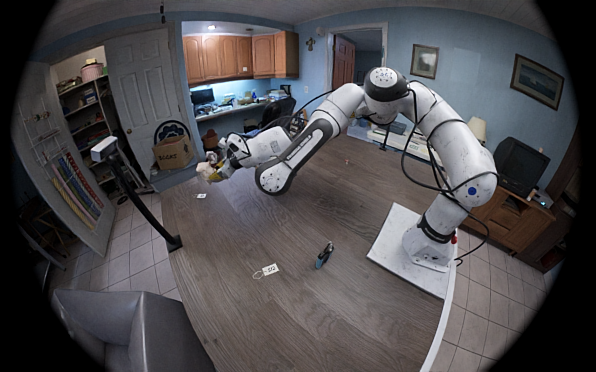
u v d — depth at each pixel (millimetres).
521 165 383
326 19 1609
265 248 433
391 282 299
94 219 642
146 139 1272
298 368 131
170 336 176
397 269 320
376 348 150
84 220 496
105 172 1276
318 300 287
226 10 1241
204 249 402
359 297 281
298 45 2155
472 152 177
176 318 258
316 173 805
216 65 1905
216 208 573
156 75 1100
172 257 347
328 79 2094
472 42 582
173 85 1293
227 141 410
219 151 2048
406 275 296
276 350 170
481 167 149
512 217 452
